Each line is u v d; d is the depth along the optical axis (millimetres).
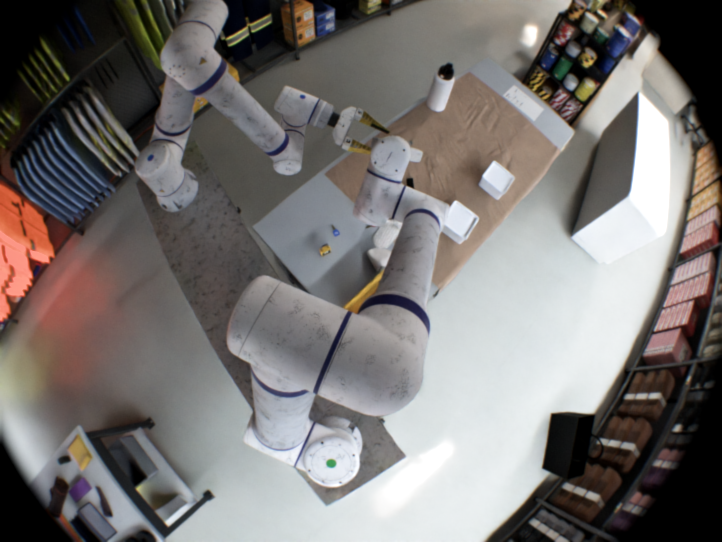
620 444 1476
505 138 1478
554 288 2163
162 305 2095
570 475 1533
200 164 1440
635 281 2185
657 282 2186
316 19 2417
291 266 1298
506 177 1344
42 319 2024
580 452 1618
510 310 2121
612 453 1480
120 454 1598
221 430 1897
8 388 1822
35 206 1990
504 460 1854
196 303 1277
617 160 1898
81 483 1038
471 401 1968
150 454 1654
